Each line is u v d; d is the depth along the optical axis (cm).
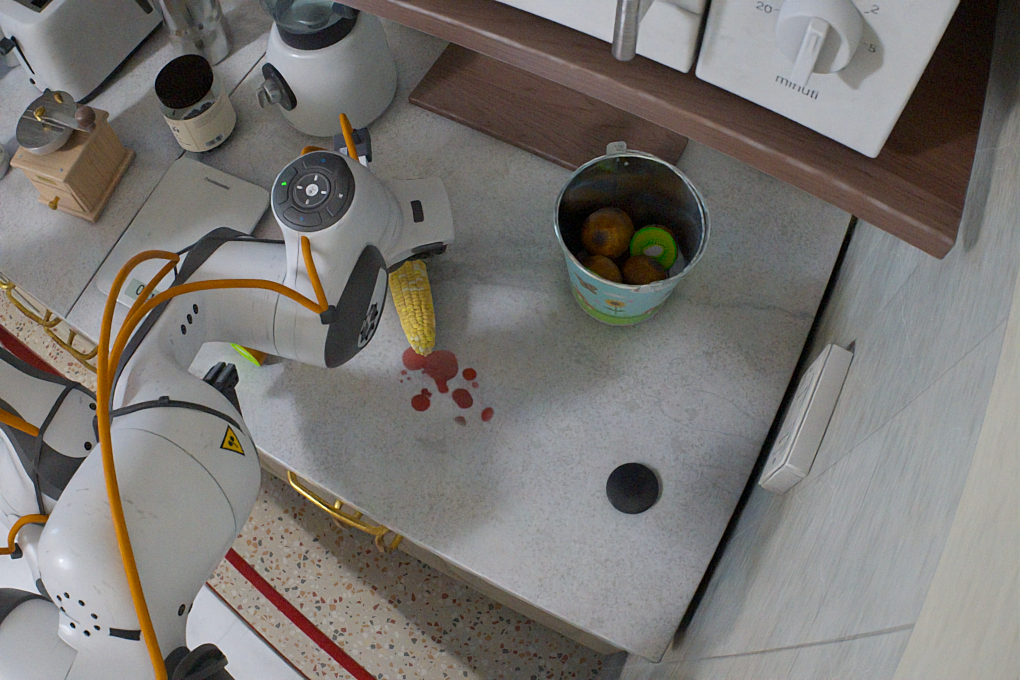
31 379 59.7
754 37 39.9
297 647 167.7
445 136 110.6
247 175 108.9
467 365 97.6
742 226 104.6
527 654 167.2
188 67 101.2
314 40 96.8
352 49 99.8
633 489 90.7
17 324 199.6
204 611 101.1
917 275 57.4
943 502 32.5
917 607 29.4
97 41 109.7
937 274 51.3
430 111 112.2
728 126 45.4
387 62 107.0
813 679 37.2
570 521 90.1
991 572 24.3
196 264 69.0
